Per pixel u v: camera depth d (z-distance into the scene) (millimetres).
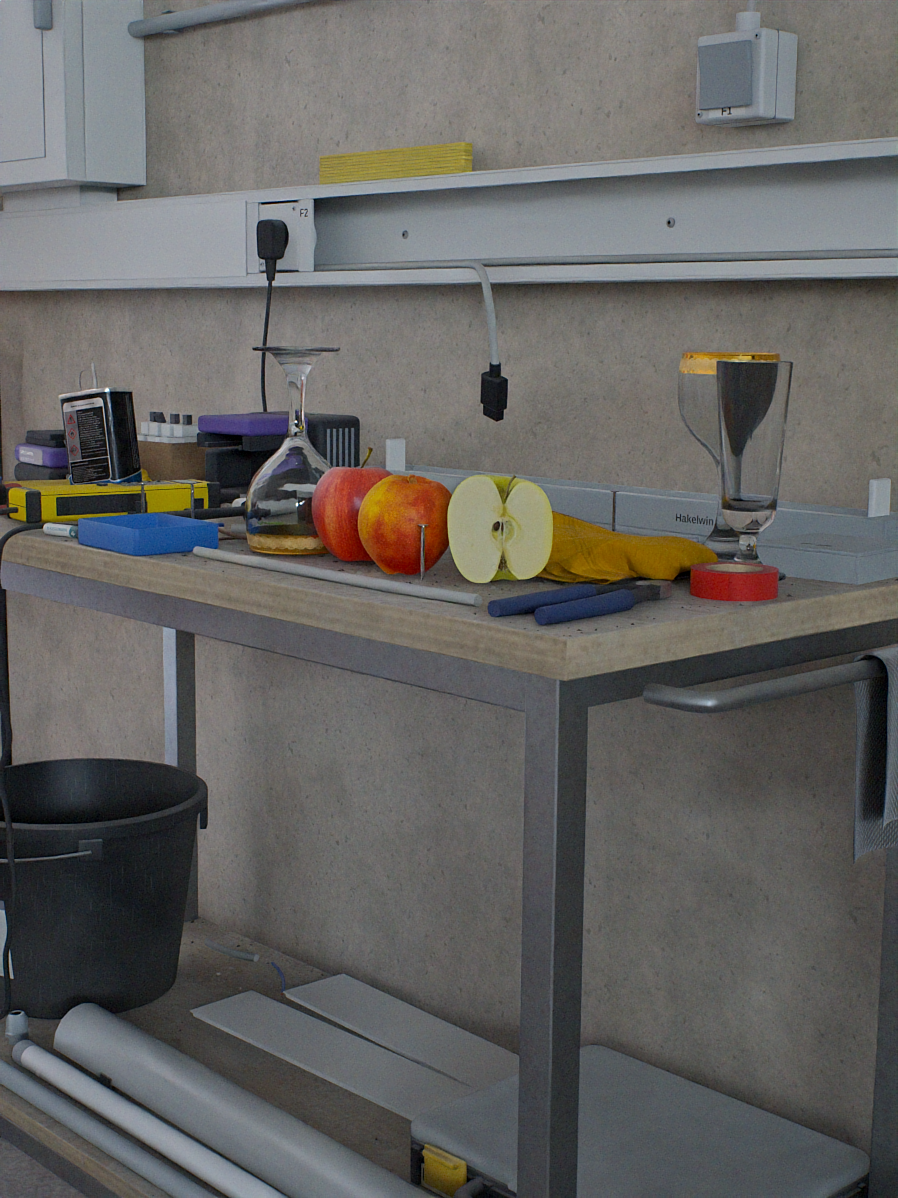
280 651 1320
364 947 2109
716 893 1691
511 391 1829
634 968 1782
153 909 1947
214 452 1906
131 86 2254
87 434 1773
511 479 1245
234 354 2183
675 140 1636
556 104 1742
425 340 1919
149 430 2074
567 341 1763
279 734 2193
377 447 1998
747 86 1500
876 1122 1475
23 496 1622
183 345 2263
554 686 1102
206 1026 1922
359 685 2065
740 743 1651
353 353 2012
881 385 1498
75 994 1926
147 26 2205
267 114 2085
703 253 1594
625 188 1681
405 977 2057
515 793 1886
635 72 1663
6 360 2607
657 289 1670
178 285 2152
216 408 2223
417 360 1932
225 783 2293
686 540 1310
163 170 2257
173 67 2217
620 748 1766
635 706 1745
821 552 1306
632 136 1674
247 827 2266
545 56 1746
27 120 2262
